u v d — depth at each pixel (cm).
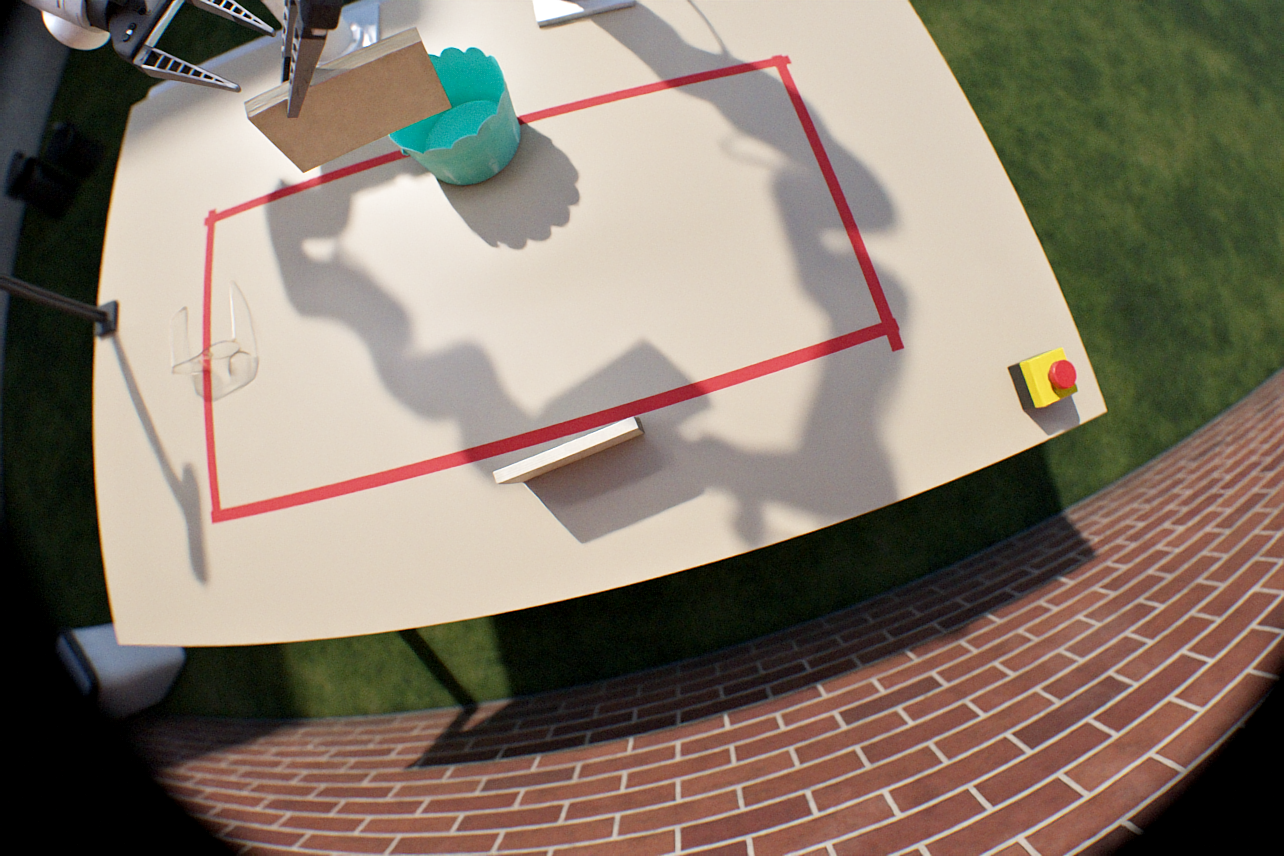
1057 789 42.5
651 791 70.9
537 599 62.0
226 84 39.4
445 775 84.2
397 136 72.6
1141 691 51.4
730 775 71.0
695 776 73.0
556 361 71.6
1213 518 85.5
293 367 70.9
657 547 64.2
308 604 60.5
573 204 78.9
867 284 75.0
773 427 68.9
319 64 85.6
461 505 65.5
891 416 69.2
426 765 88.9
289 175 81.0
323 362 71.2
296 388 70.0
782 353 72.0
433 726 109.6
